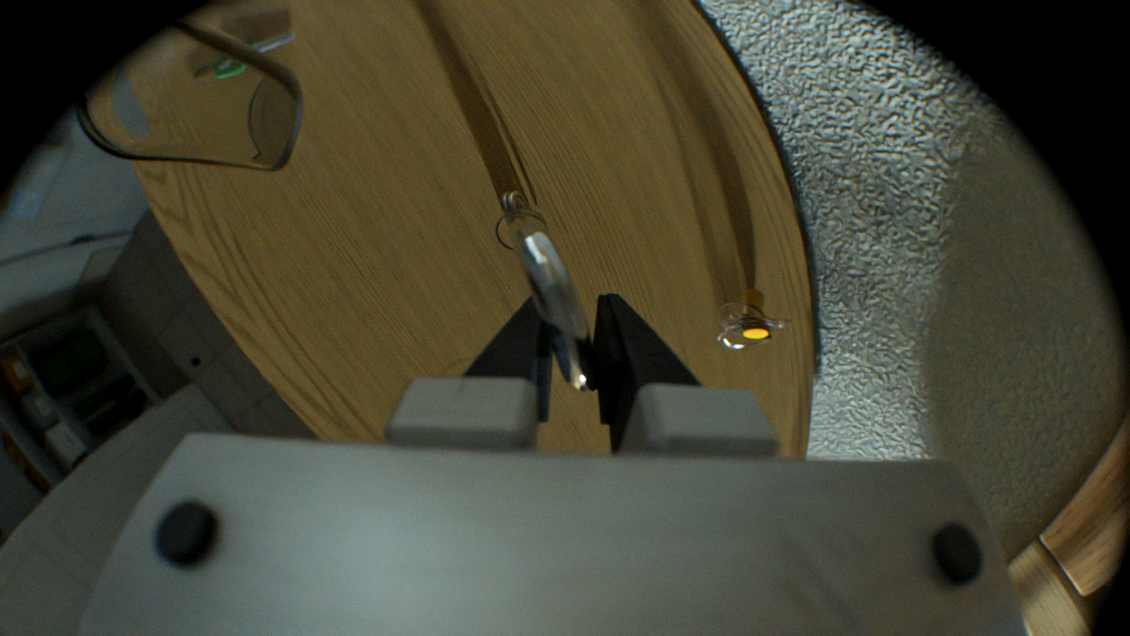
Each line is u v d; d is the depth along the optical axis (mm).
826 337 188
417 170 125
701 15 56
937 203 54
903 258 91
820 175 106
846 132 68
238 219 124
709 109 99
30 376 449
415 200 135
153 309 882
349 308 170
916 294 95
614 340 57
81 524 496
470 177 129
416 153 118
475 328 183
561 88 97
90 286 650
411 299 170
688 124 107
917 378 118
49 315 510
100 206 363
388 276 161
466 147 118
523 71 89
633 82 92
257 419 1289
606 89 96
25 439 487
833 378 200
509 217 114
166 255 753
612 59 83
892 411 147
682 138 113
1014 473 61
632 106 103
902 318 112
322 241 143
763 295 163
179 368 1081
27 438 499
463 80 91
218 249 133
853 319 152
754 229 144
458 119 107
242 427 1312
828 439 234
